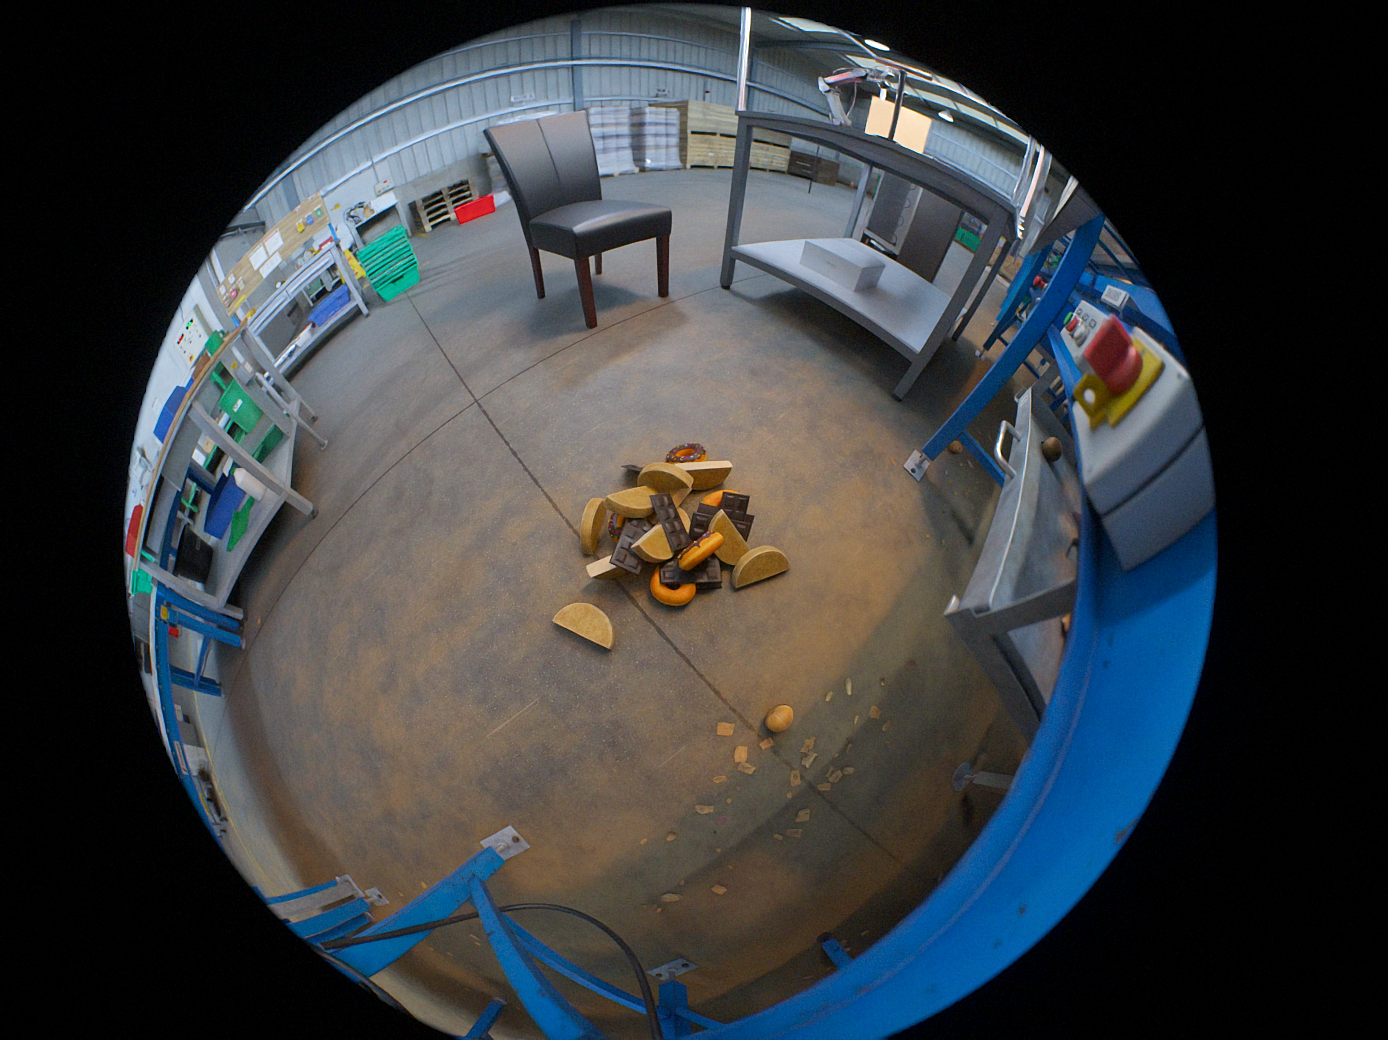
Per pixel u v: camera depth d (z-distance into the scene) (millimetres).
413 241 2541
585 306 1004
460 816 510
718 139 3320
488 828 507
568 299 1211
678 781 583
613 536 739
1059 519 263
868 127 381
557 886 457
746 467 863
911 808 519
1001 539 217
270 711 493
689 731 626
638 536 699
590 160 703
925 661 669
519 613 711
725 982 301
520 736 607
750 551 717
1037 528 255
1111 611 62
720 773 590
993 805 465
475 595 722
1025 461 242
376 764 527
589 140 616
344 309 1219
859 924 366
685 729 627
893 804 531
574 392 964
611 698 649
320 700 565
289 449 694
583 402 946
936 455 784
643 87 2071
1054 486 286
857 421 949
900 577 754
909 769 565
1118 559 68
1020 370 1353
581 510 809
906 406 1001
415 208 2319
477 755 580
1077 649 69
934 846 451
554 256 1467
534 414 930
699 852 513
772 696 653
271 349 1326
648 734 622
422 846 449
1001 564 194
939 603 726
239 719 409
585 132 574
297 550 744
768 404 956
